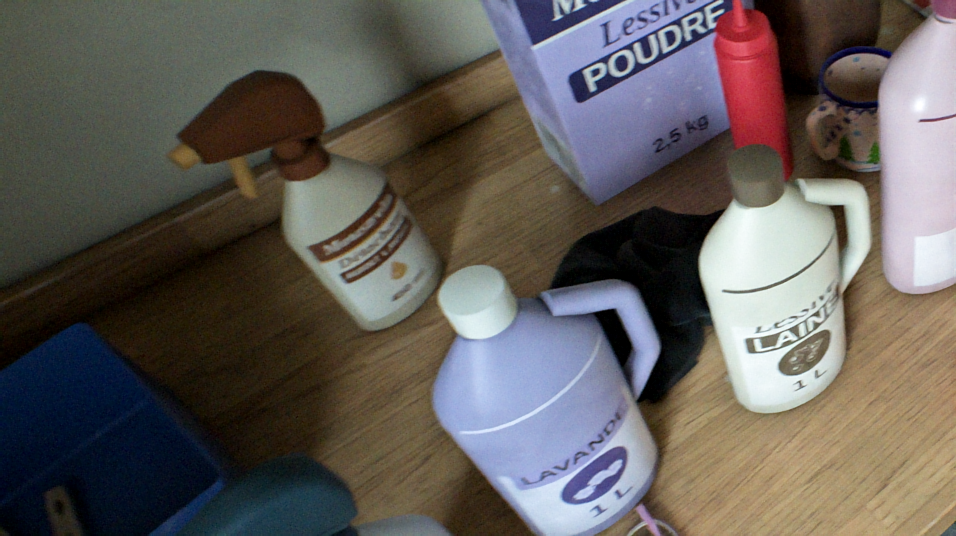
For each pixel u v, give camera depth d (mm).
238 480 416
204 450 593
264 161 813
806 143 895
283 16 752
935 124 619
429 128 886
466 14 862
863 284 790
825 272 616
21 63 650
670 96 825
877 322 766
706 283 585
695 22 793
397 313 756
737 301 586
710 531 656
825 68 829
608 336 720
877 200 849
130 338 757
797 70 902
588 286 538
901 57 618
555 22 696
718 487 677
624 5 731
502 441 521
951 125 624
